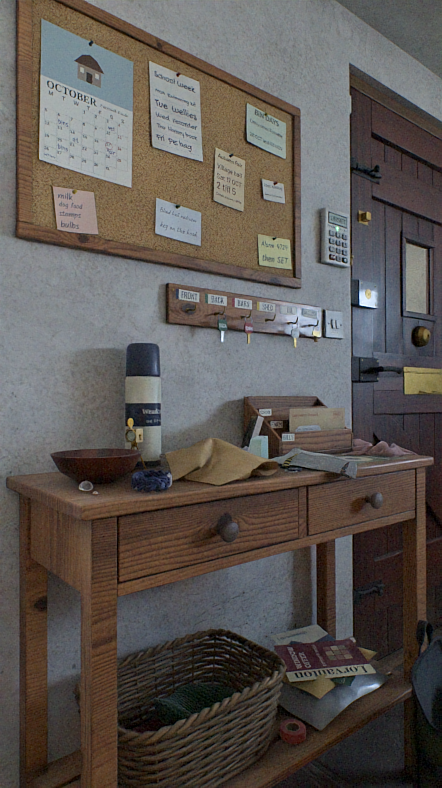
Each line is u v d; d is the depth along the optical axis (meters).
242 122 1.395
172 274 1.264
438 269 2.147
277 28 1.499
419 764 1.067
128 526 0.791
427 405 2.040
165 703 1.020
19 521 1.004
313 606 1.570
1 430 1.012
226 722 1.044
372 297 1.775
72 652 1.097
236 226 1.378
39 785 0.962
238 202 1.377
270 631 1.457
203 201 1.310
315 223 1.593
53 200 1.069
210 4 1.346
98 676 0.756
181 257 1.257
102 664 0.760
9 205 1.026
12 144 1.031
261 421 1.231
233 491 0.903
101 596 0.760
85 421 1.120
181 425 1.276
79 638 1.107
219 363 1.353
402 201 1.945
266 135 1.447
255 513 0.954
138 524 0.802
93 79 1.126
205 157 1.316
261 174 1.437
